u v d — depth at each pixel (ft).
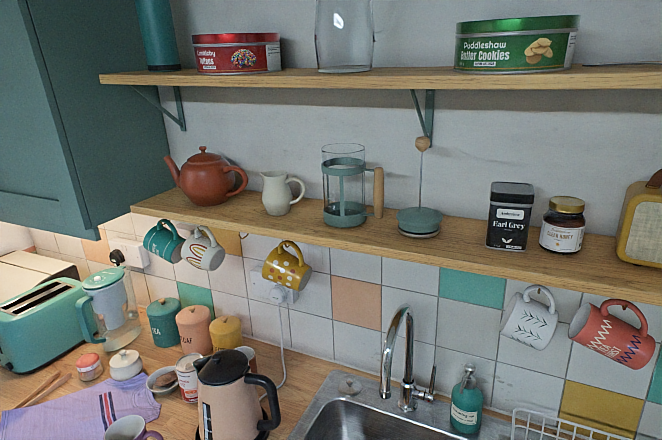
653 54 2.516
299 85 2.714
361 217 3.211
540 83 2.161
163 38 3.388
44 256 5.557
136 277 5.332
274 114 3.705
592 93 2.698
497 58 2.237
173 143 4.318
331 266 4.001
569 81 2.108
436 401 3.893
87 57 3.493
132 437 3.537
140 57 3.928
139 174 4.076
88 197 3.649
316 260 4.052
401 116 3.245
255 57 2.980
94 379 4.344
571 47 2.263
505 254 2.735
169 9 3.393
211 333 4.308
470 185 3.213
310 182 3.799
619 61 2.589
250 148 3.942
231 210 3.628
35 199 3.805
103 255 5.453
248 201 3.819
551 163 2.932
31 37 3.124
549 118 2.842
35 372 4.482
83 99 3.505
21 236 5.886
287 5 3.313
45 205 3.776
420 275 3.636
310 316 4.340
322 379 4.205
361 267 3.862
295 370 4.332
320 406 3.891
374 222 3.282
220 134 4.029
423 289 3.673
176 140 4.286
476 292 3.475
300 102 3.560
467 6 2.811
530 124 2.900
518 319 2.663
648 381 3.163
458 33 2.401
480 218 3.271
